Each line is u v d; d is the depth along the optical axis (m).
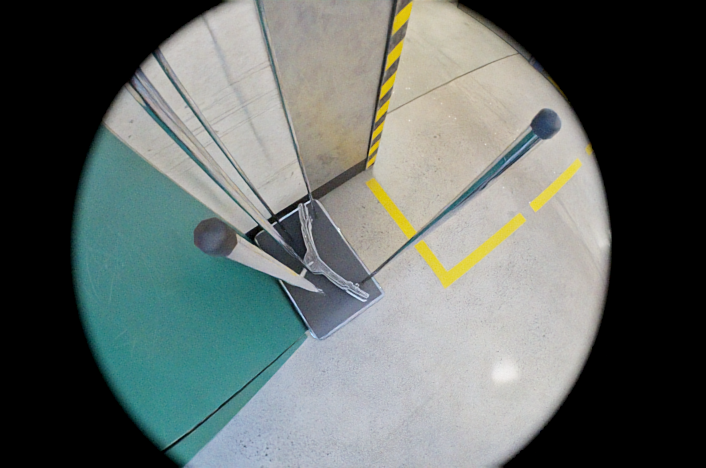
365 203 1.063
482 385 0.888
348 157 0.907
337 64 0.499
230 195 0.236
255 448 0.833
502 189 1.083
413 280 0.985
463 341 0.929
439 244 1.021
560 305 0.957
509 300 0.965
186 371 0.211
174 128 0.140
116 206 0.248
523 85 1.253
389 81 0.638
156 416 0.146
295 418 0.863
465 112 1.185
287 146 0.651
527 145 0.092
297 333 0.723
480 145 1.138
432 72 1.250
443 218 0.185
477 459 0.815
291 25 0.364
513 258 1.007
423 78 1.237
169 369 0.192
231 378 0.273
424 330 0.940
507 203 1.067
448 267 0.998
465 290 0.976
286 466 0.818
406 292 0.974
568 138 1.170
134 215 0.278
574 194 1.085
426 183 1.086
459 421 0.857
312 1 0.340
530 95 1.235
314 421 0.861
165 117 0.130
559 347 0.914
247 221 0.863
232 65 0.372
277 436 0.846
